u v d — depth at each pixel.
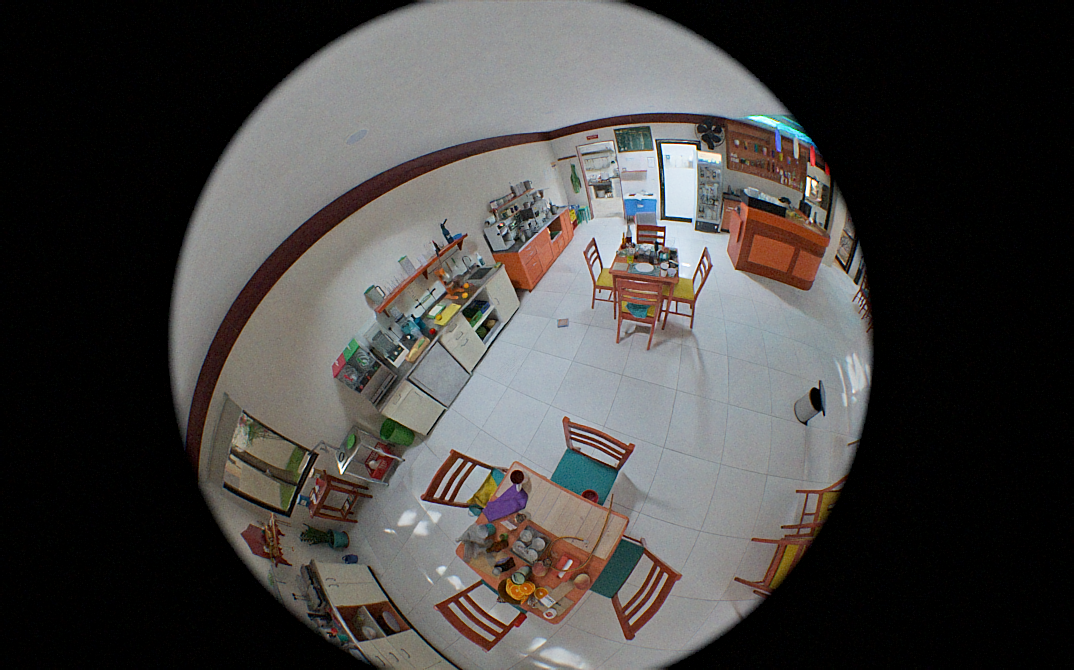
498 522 0.874
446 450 2.077
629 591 0.668
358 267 1.658
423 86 0.431
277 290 0.993
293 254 1.040
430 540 1.388
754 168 1.340
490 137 2.289
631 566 0.634
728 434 1.121
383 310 1.926
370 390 1.702
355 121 0.406
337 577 0.617
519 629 0.610
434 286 2.502
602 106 1.622
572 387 2.082
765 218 1.195
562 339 2.557
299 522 0.996
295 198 0.584
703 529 0.757
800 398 0.724
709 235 2.865
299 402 1.307
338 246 1.414
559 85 0.850
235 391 0.637
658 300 1.513
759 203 1.173
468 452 1.984
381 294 1.954
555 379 2.221
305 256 1.158
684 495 1.027
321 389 1.526
